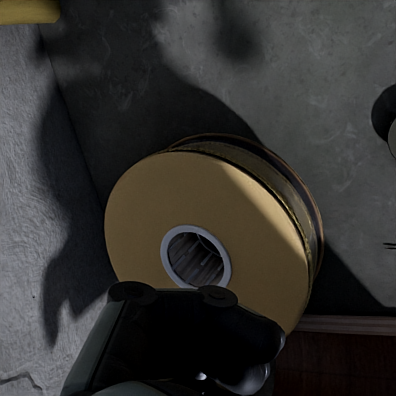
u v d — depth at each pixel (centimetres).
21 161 27.1
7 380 25.0
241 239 22.3
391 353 23.8
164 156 22.4
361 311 25.4
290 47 21.5
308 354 26.4
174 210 23.6
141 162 23.3
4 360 25.0
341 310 26.1
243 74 23.2
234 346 12.1
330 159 22.7
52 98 29.8
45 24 28.1
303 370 26.3
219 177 21.3
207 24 23.0
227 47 23.0
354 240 23.9
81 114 29.7
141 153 28.6
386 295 24.3
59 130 30.1
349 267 24.7
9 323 25.5
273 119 23.3
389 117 20.6
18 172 26.9
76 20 26.9
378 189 22.2
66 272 29.7
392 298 24.2
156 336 12.0
